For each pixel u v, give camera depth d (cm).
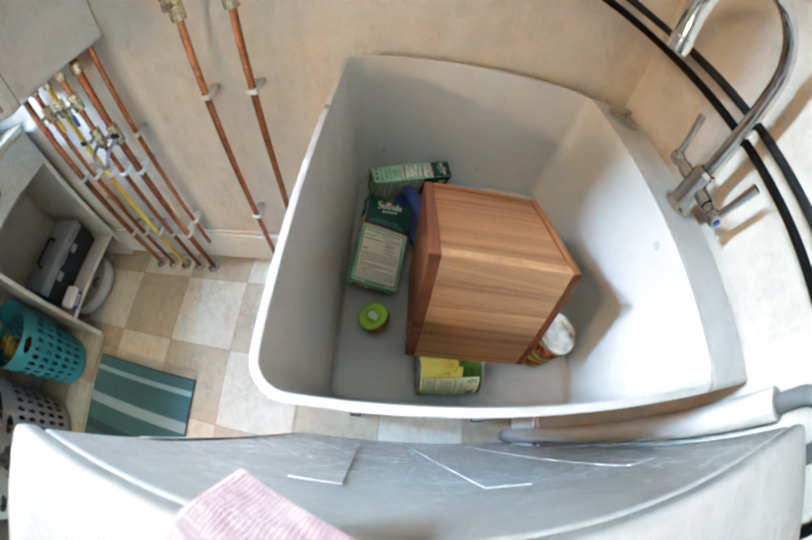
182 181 87.7
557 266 32.6
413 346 44.4
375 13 42.6
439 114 56.1
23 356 65.9
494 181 69.7
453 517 14.6
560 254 35.1
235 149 75.8
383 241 55.8
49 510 7.4
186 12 39.4
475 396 49.7
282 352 27.7
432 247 33.6
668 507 8.5
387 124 59.7
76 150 61.7
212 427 95.6
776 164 14.7
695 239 28.9
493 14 39.3
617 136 39.0
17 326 80.1
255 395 102.1
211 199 96.2
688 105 29.8
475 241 35.7
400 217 58.1
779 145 13.4
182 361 106.6
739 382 19.1
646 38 32.1
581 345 47.9
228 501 10.3
